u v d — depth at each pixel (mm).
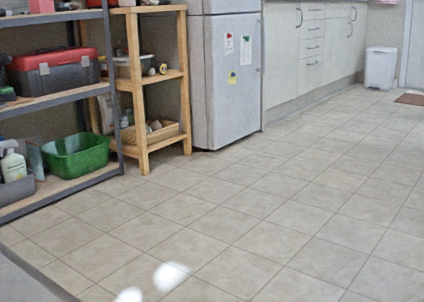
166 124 2379
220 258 1448
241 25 2313
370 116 3091
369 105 3408
